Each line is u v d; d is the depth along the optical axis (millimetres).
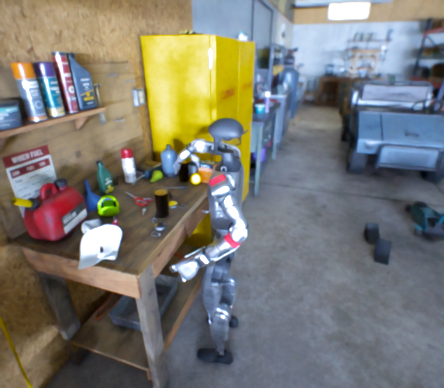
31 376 1345
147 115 1962
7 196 1082
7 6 1015
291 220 2892
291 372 1507
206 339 1682
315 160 4538
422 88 4325
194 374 1497
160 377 1351
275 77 6934
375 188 3588
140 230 1189
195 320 1802
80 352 1533
